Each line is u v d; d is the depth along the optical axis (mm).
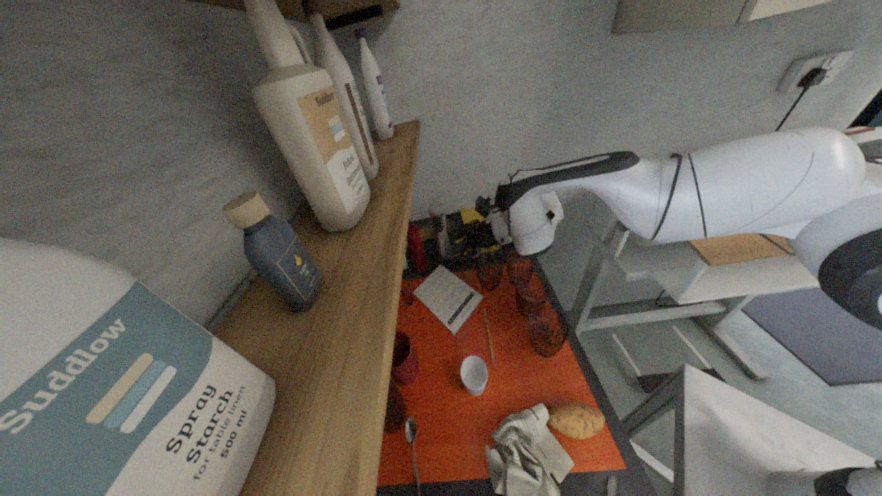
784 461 467
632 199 320
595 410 416
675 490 493
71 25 179
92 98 186
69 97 174
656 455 984
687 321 1341
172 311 125
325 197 314
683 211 283
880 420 931
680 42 708
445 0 640
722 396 555
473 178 958
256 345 227
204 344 137
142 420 104
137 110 213
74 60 179
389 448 466
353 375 185
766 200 237
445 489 408
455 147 880
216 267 265
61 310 88
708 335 1268
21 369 78
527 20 669
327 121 293
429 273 803
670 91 786
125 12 213
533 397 480
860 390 1003
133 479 100
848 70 762
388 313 223
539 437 432
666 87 779
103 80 193
